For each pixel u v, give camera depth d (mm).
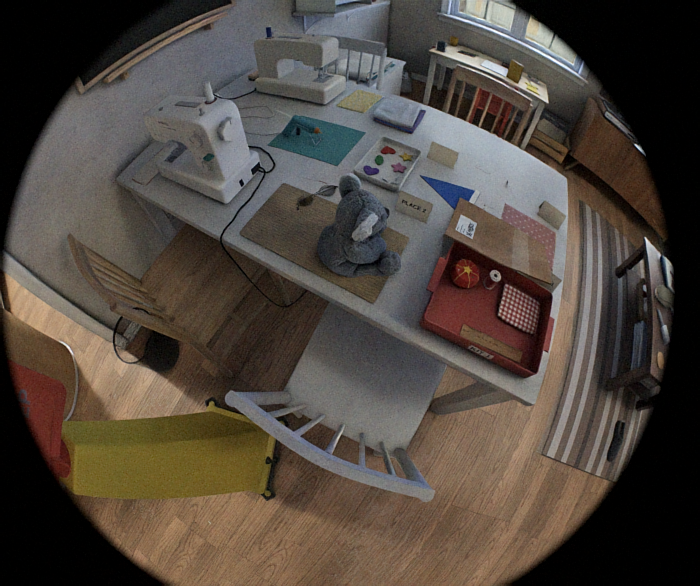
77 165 709
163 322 823
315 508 1077
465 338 583
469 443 1177
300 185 820
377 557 957
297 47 814
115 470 330
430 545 968
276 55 879
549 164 1976
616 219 1763
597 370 1256
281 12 1078
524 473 1079
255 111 1007
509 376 592
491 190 819
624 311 1400
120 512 966
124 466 354
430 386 866
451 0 1504
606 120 1255
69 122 572
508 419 1208
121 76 645
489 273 696
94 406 1221
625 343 1177
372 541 998
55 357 1125
